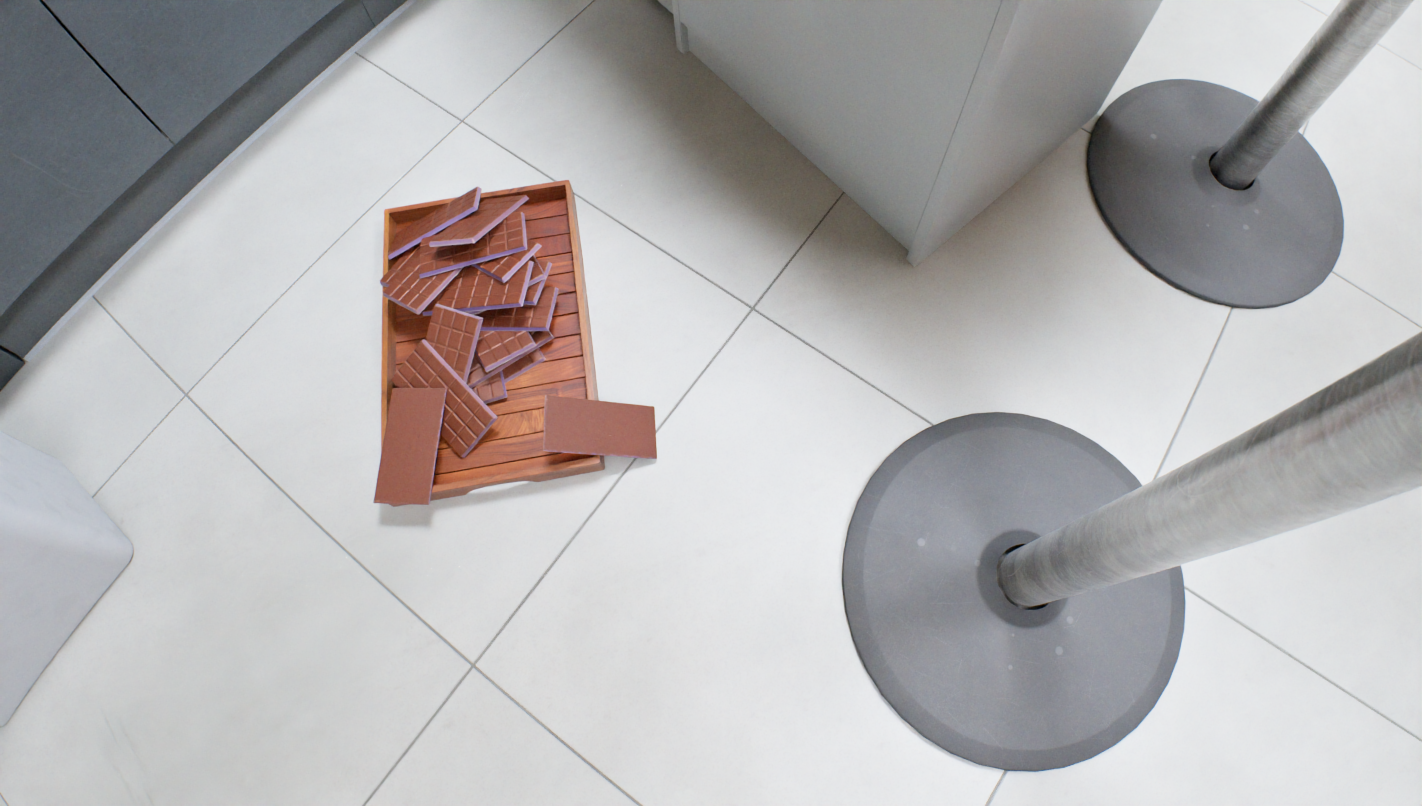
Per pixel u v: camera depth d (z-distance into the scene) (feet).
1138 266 3.894
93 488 3.338
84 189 3.260
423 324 3.684
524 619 3.157
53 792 2.754
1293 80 3.287
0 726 2.820
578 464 3.301
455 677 3.054
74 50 2.905
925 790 2.900
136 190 3.710
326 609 3.152
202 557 3.225
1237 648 3.114
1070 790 2.893
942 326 3.741
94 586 3.049
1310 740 2.945
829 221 3.987
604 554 3.274
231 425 3.486
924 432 3.470
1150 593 3.147
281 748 2.911
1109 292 3.829
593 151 4.160
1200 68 4.479
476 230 3.485
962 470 3.363
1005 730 2.930
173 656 3.042
